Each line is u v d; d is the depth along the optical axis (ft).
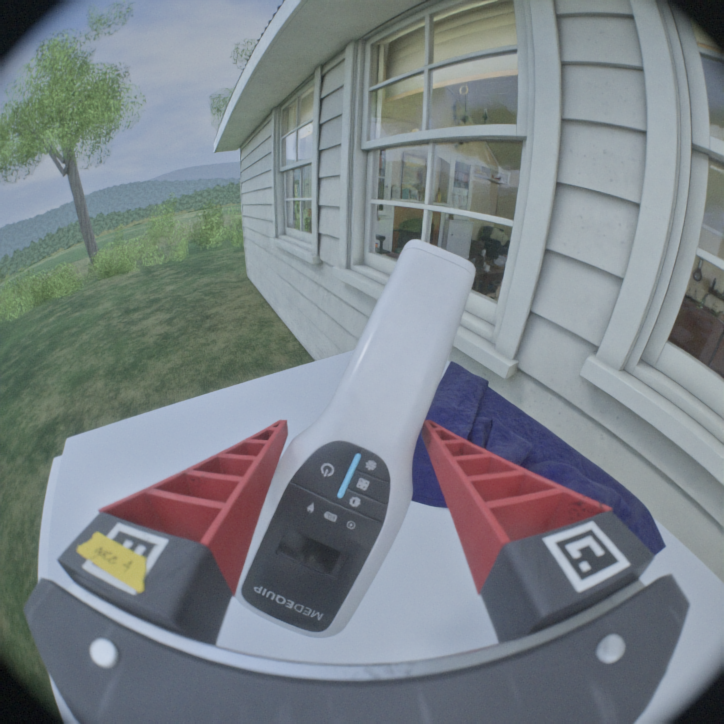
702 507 0.904
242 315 9.828
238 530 0.224
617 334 1.496
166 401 5.746
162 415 1.585
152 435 1.430
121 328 8.972
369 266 4.543
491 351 2.528
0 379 5.222
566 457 1.394
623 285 1.366
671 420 1.121
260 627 0.698
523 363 2.373
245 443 0.361
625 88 0.712
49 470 3.318
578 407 1.945
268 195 7.760
